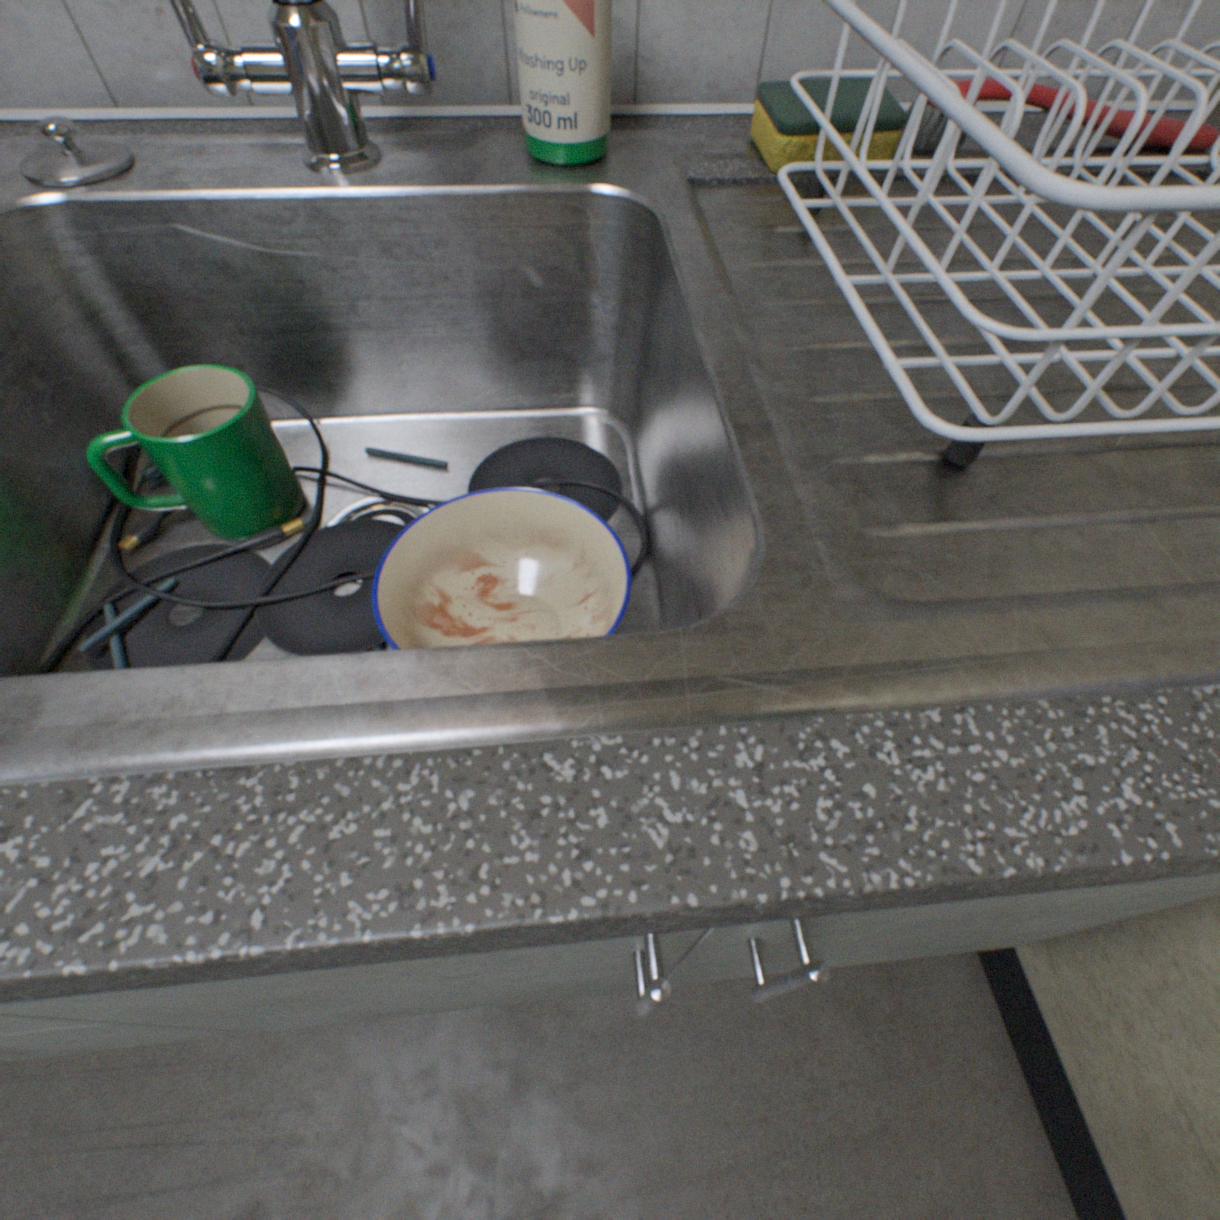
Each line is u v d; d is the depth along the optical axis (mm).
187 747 196
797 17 480
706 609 333
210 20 449
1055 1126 843
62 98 476
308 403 538
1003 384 321
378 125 492
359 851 183
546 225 451
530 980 599
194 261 446
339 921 172
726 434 293
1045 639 228
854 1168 837
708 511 324
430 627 409
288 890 177
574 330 512
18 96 472
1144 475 289
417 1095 870
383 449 533
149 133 473
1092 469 290
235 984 435
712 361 321
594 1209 809
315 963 186
